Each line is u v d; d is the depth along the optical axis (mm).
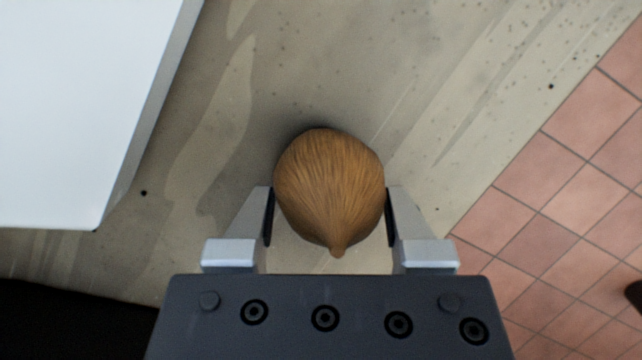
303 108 168
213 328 110
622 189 1179
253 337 108
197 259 205
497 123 174
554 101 170
